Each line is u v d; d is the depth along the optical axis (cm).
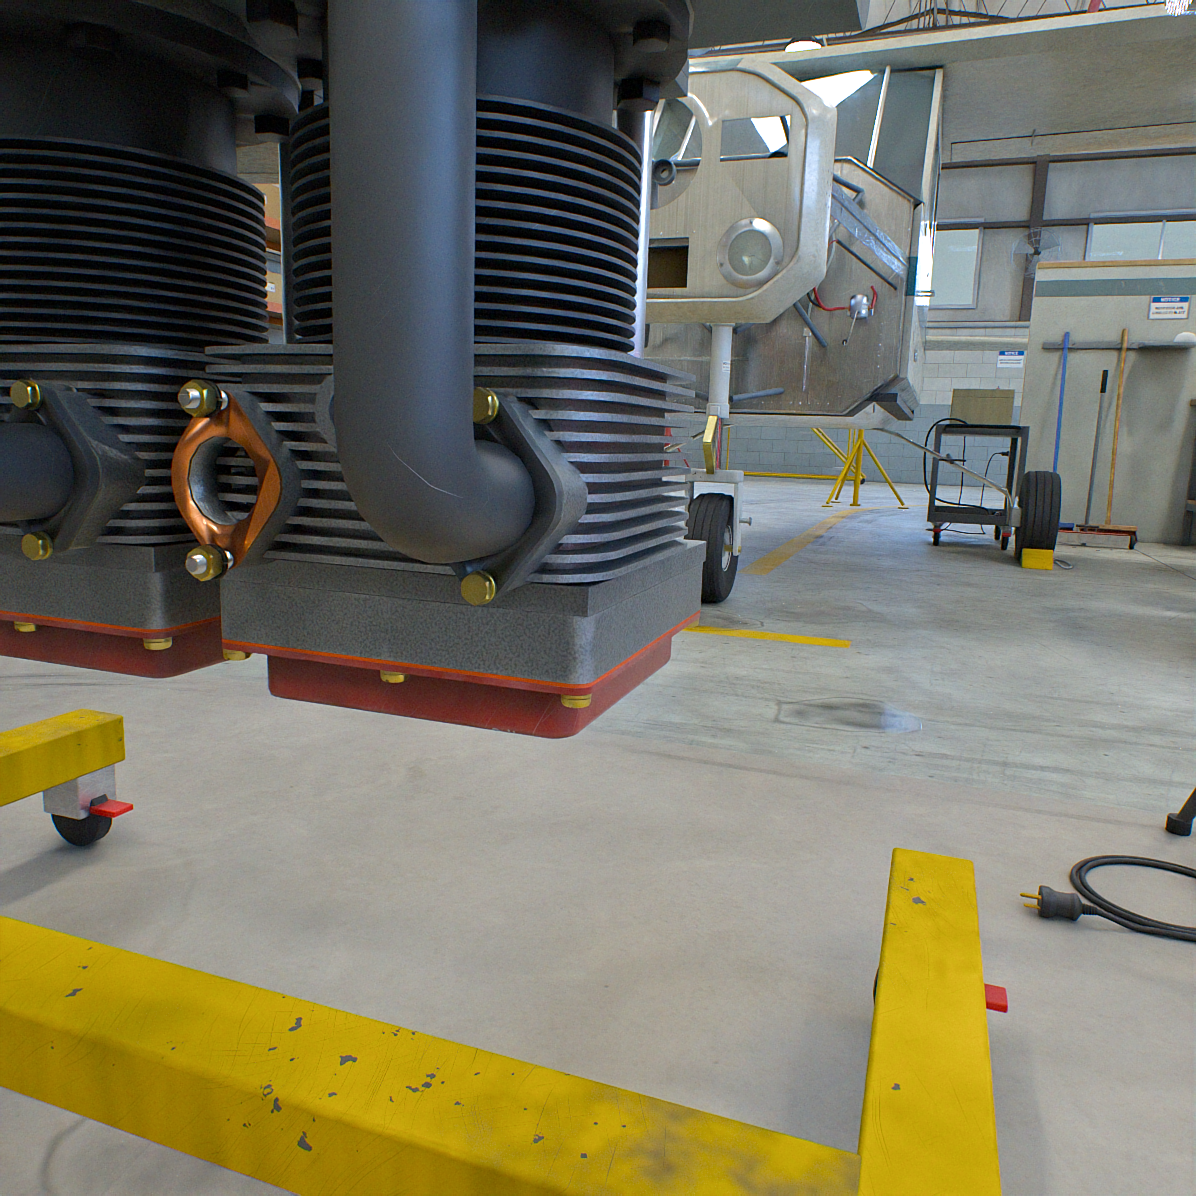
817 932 100.3
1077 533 539.9
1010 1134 71.6
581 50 38.5
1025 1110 74.3
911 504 896.8
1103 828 131.2
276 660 43.8
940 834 127.1
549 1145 47.6
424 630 39.2
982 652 243.9
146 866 109.9
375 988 87.4
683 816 130.2
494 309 36.9
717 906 105.2
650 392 44.2
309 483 38.6
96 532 42.8
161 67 45.4
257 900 102.9
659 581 45.8
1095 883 114.2
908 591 344.5
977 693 202.2
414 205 25.5
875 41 357.9
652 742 161.6
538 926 99.5
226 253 48.0
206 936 95.3
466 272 27.0
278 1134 50.9
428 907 102.7
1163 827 132.3
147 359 43.6
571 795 136.4
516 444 33.0
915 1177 46.4
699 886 109.8
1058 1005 88.6
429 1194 47.8
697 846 120.7
